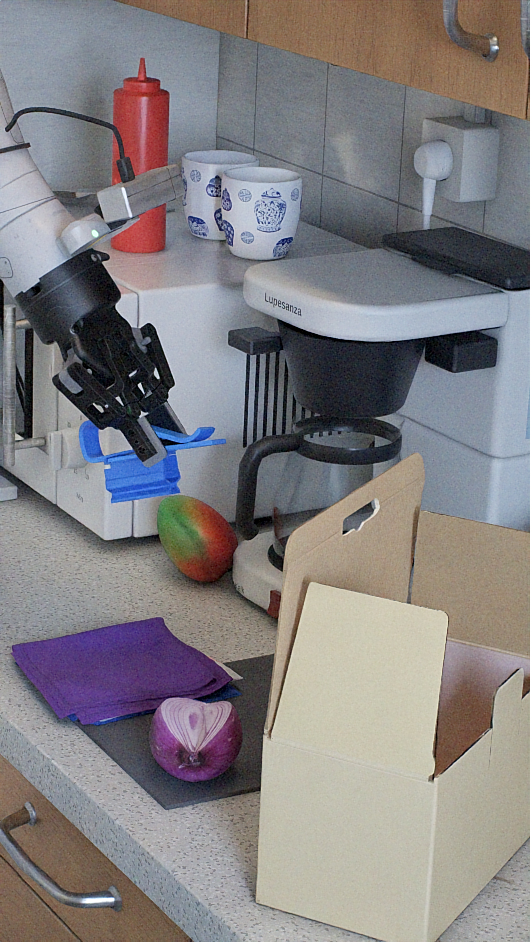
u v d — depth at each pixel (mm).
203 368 2204
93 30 2570
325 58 1854
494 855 1627
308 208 2529
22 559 2194
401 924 1535
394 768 1504
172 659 1938
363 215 2434
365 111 2405
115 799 1729
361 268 2074
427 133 2238
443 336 2027
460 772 1526
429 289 2010
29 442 2289
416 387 2148
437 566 1688
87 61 2578
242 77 2618
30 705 1882
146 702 1868
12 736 1851
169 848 1659
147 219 2276
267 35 1928
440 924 1550
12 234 1800
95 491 2211
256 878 1623
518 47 1630
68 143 2597
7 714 1863
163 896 1643
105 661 1939
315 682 1522
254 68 2592
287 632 1531
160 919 1746
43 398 2289
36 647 1956
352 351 1987
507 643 1697
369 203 2421
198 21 2027
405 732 1497
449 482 2126
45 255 1798
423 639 1481
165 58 2627
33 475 2335
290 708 1534
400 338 1963
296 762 1539
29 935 1981
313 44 1867
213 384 2215
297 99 2520
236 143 2649
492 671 1712
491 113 2213
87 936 1872
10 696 1897
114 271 2212
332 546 1564
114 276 2195
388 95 2364
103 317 1840
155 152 2258
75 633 2028
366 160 2415
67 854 1886
